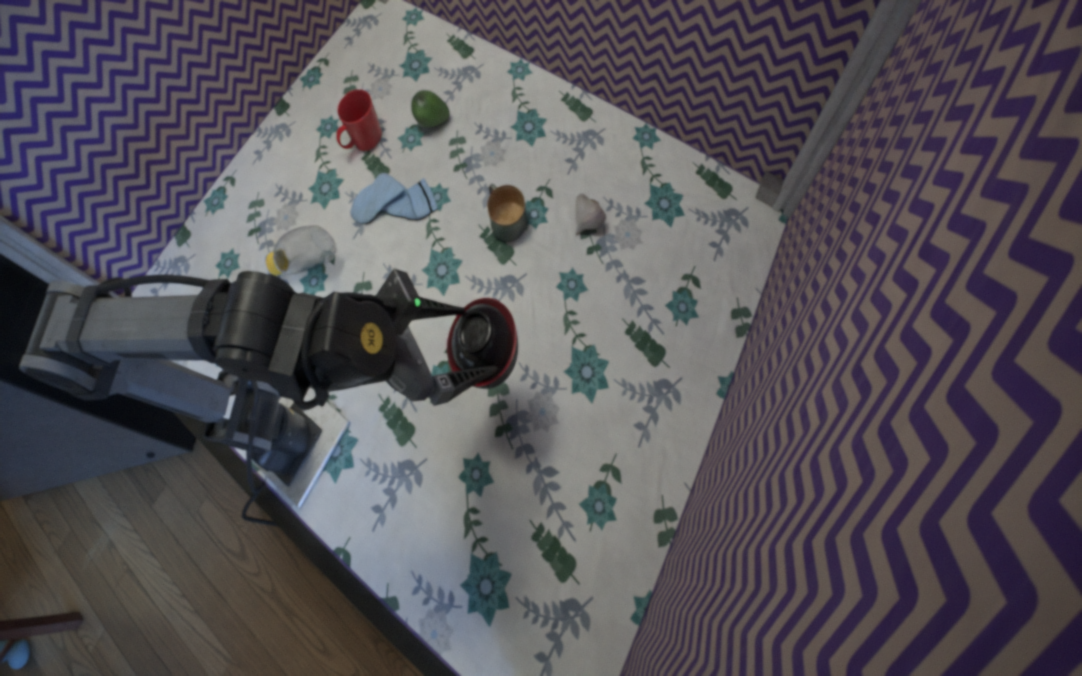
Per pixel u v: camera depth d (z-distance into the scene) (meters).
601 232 0.953
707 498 0.654
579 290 0.913
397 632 0.738
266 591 1.471
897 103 0.502
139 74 0.840
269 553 1.510
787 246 0.837
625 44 0.931
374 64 1.155
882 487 0.252
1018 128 0.246
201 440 0.863
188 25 0.886
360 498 0.809
